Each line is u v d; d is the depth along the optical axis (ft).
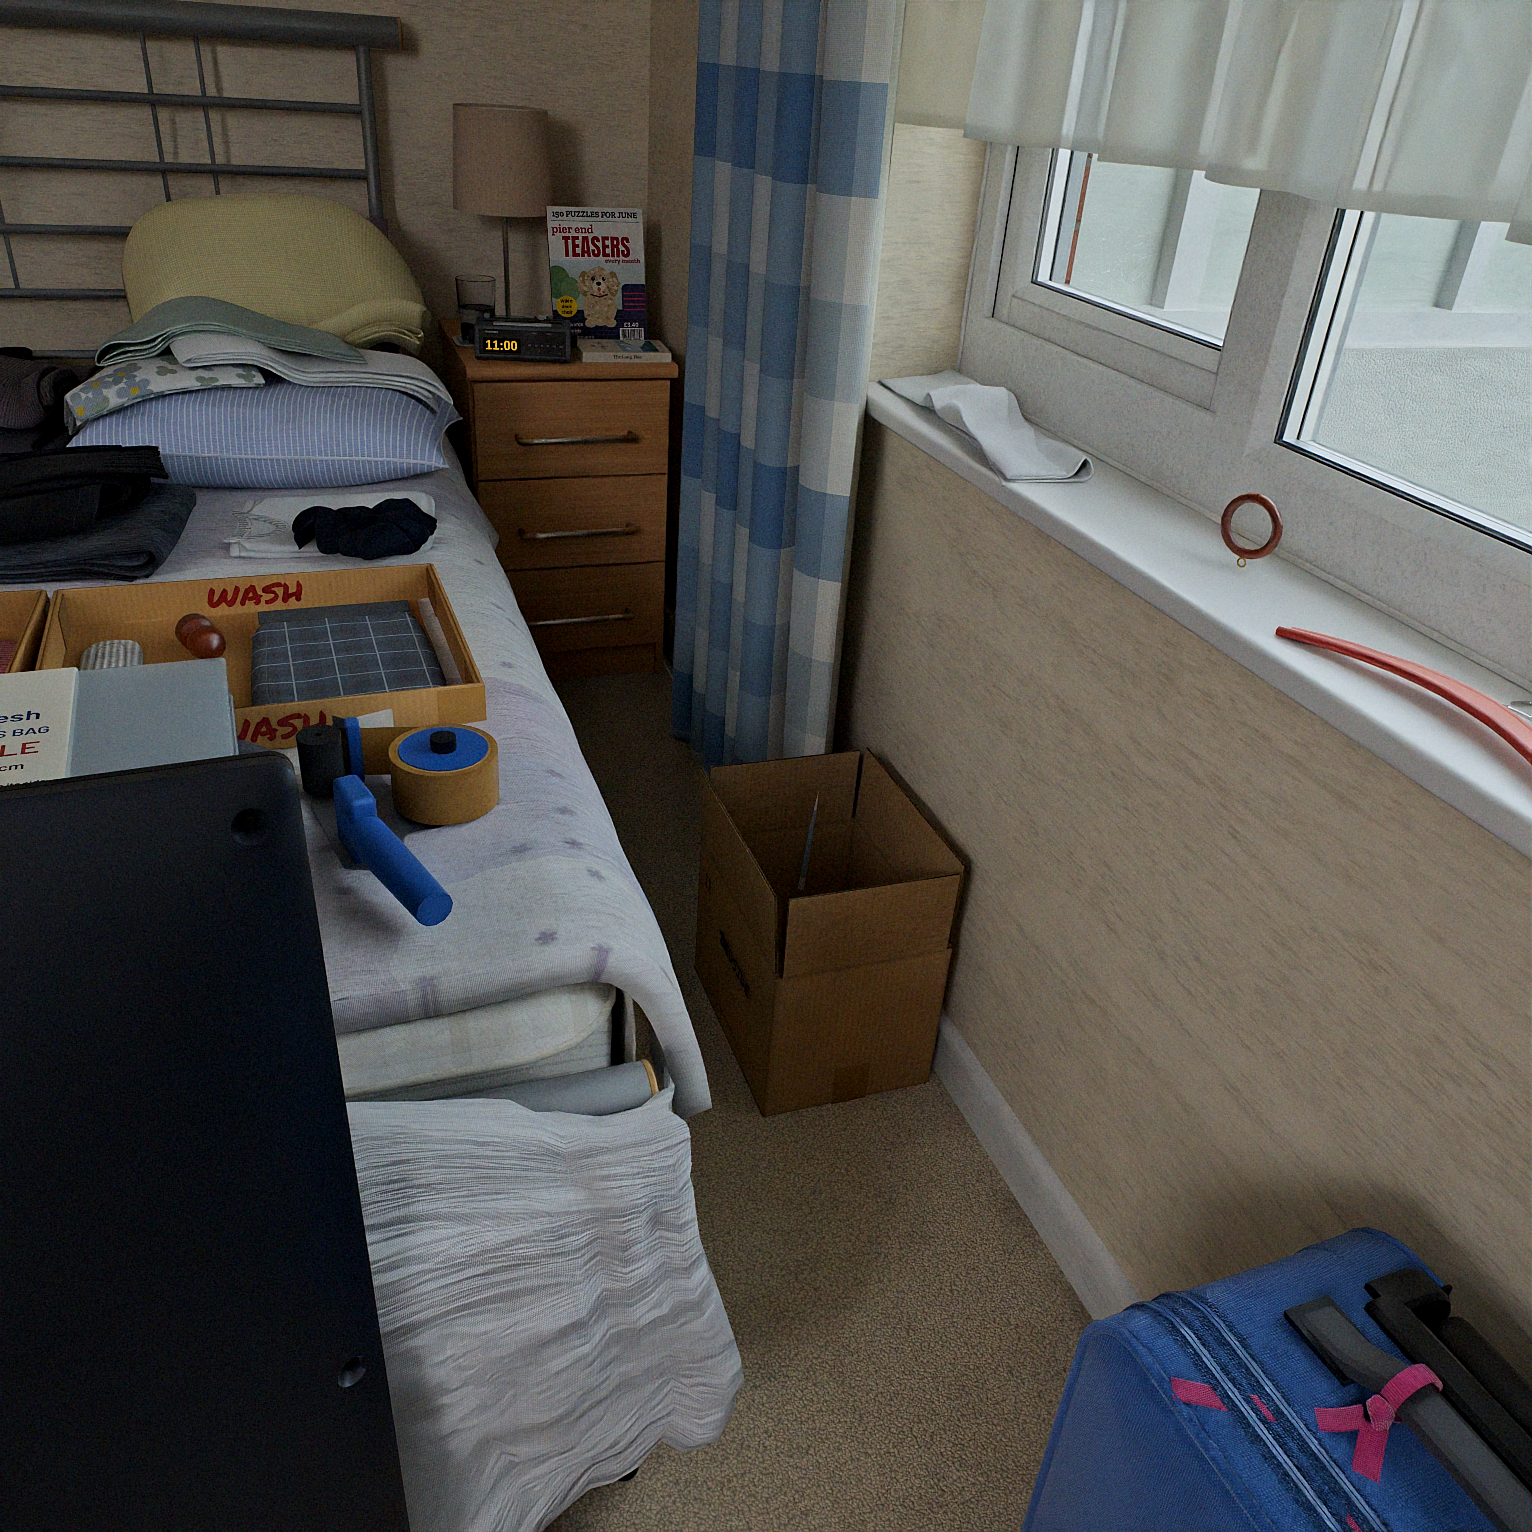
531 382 7.245
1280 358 3.702
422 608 4.696
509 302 7.815
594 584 8.003
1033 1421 4.043
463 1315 2.721
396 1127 2.622
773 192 4.775
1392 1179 3.062
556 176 7.989
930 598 5.043
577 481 7.627
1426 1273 2.570
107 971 1.988
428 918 2.989
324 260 6.866
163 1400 2.217
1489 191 2.740
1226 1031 3.596
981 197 5.107
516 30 7.517
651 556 8.037
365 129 7.315
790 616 5.660
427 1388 2.761
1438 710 2.895
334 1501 2.536
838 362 4.747
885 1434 3.972
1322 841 3.154
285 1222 2.285
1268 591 3.494
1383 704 2.903
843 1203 4.754
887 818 5.411
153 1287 2.145
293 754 3.753
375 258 6.979
